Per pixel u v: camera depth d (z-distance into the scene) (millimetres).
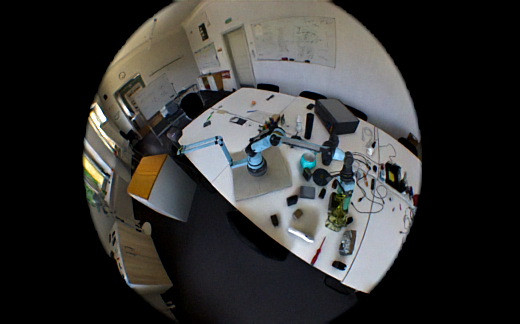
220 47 2961
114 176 1646
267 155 1022
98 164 1241
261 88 1987
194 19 2292
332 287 697
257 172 889
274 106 1524
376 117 1485
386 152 732
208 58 3690
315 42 1436
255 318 657
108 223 814
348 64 1318
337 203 627
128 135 3110
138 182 1142
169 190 1312
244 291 911
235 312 729
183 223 1542
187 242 1357
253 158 812
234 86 4059
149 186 1051
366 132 942
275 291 864
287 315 626
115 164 1897
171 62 3482
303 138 1058
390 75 754
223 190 925
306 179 810
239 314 708
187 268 1121
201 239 1371
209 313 705
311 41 1470
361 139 908
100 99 1606
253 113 1493
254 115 1460
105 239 563
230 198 875
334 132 972
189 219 1571
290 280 914
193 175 2064
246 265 1112
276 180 871
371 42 657
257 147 706
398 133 1164
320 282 801
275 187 840
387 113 1219
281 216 729
